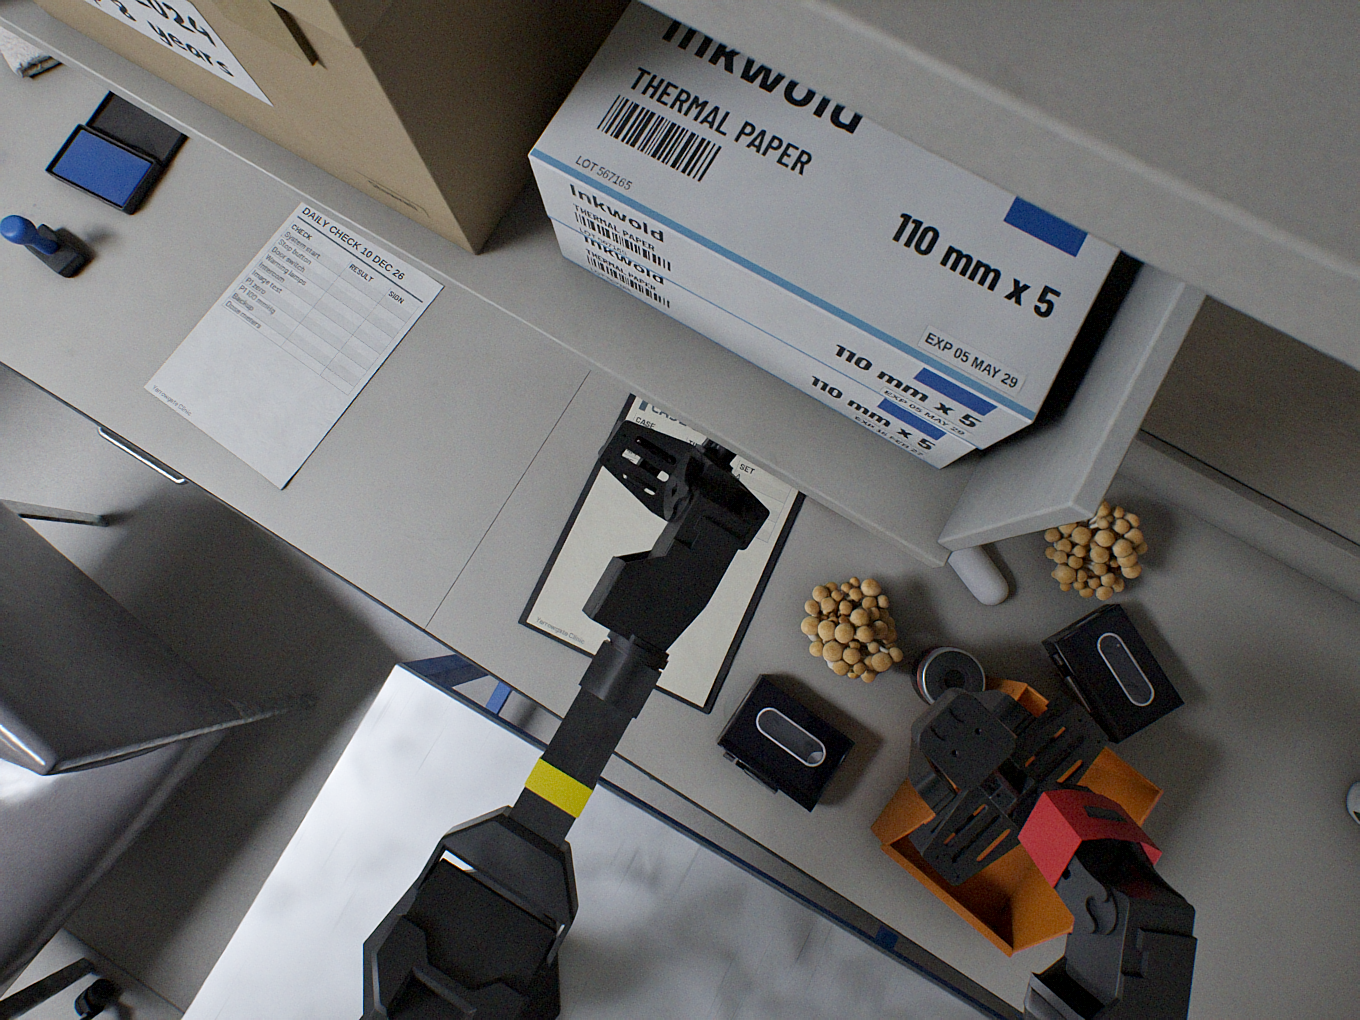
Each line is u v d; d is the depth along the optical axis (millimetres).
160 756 1272
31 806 1216
